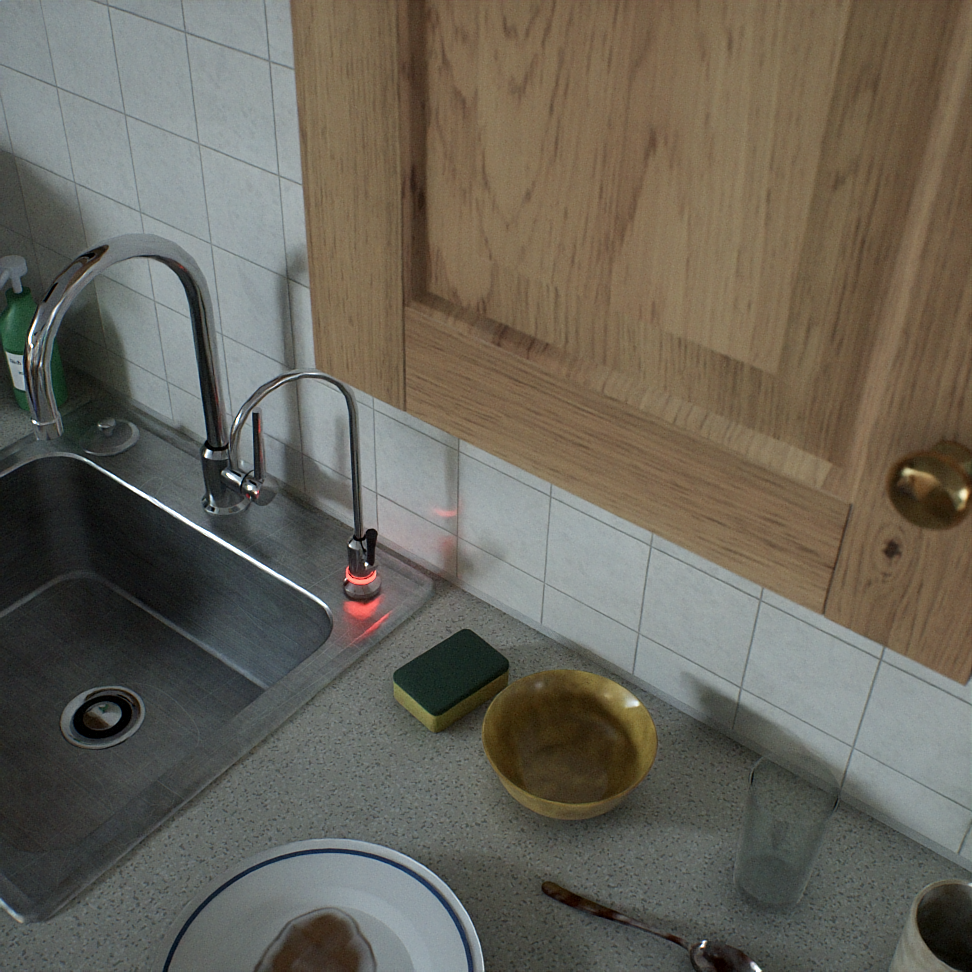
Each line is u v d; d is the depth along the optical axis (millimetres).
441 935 991
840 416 547
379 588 1306
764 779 1138
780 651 1087
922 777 1057
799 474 567
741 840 1086
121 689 1420
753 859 1072
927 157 466
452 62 580
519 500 1201
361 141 633
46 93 1352
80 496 1502
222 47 1147
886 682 1030
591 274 585
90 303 1508
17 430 1508
